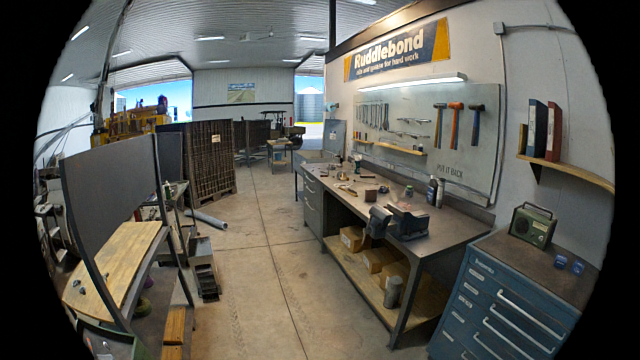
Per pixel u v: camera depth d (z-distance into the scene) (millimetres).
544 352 363
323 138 4353
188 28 7113
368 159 2906
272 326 1588
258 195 4702
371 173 2766
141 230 1218
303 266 2447
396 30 2086
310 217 3055
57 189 1281
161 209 1339
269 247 2814
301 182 5681
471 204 1528
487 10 1046
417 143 2050
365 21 7955
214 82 15520
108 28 4168
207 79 15246
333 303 1889
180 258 2097
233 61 13991
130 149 900
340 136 3643
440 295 1600
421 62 1851
